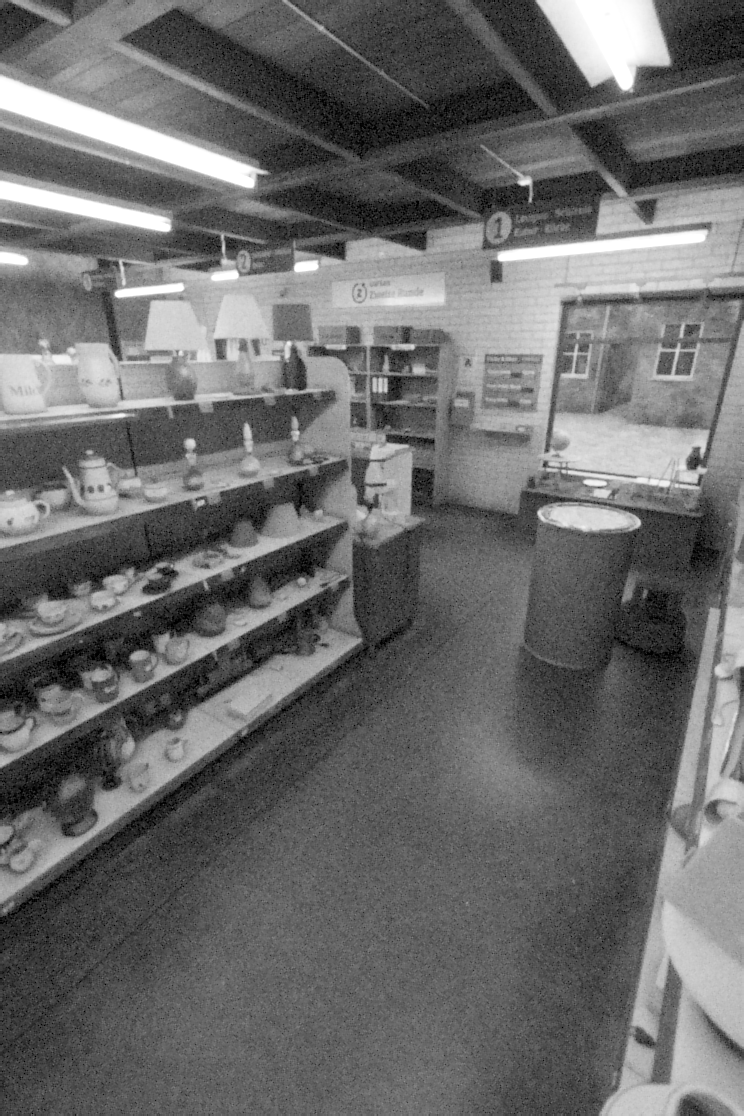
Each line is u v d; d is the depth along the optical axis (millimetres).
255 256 3836
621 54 1418
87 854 1887
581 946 1699
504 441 5977
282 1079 1388
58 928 1749
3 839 1794
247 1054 1437
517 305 5430
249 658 2814
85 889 1876
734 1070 685
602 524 2957
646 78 2265
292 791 2294
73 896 1851
